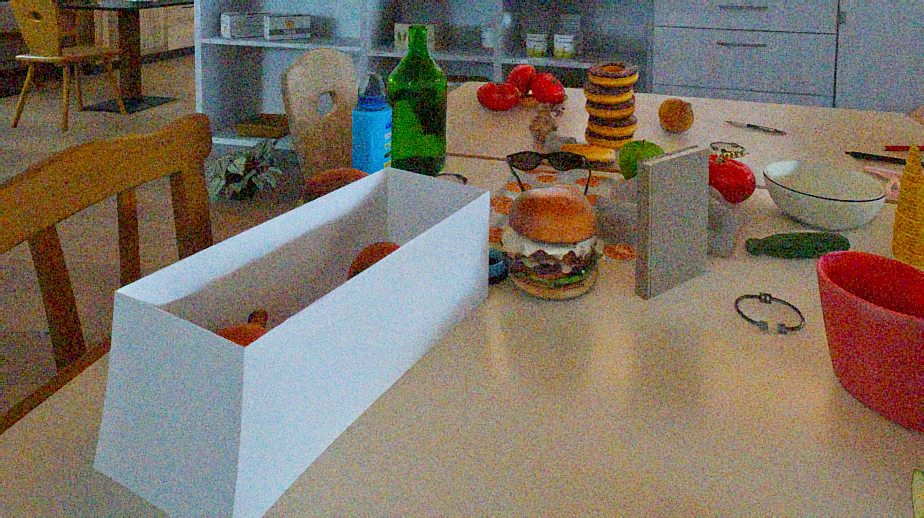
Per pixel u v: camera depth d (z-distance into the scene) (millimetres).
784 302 706
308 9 3605
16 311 2102
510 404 547
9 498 506
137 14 4612
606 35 3202
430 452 498
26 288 2222
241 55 3731
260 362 441
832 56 2559
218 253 577
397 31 3087
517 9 3221
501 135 1371
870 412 566
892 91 2517
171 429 469
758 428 534
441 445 504
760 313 693
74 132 3945
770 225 916
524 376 582
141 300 519
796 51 2590
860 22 2526
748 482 486
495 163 1152
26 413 574
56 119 4241
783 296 729
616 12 3182
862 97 2544
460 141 1324
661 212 715
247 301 606
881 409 561
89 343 1905
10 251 2481
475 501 459
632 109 1281
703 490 476
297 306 661
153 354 479
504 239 733
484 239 700
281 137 3428
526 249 696
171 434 469
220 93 3586
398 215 772
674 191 727
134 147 903
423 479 475
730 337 649
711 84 2678
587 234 703
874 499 492
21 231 748
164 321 472
